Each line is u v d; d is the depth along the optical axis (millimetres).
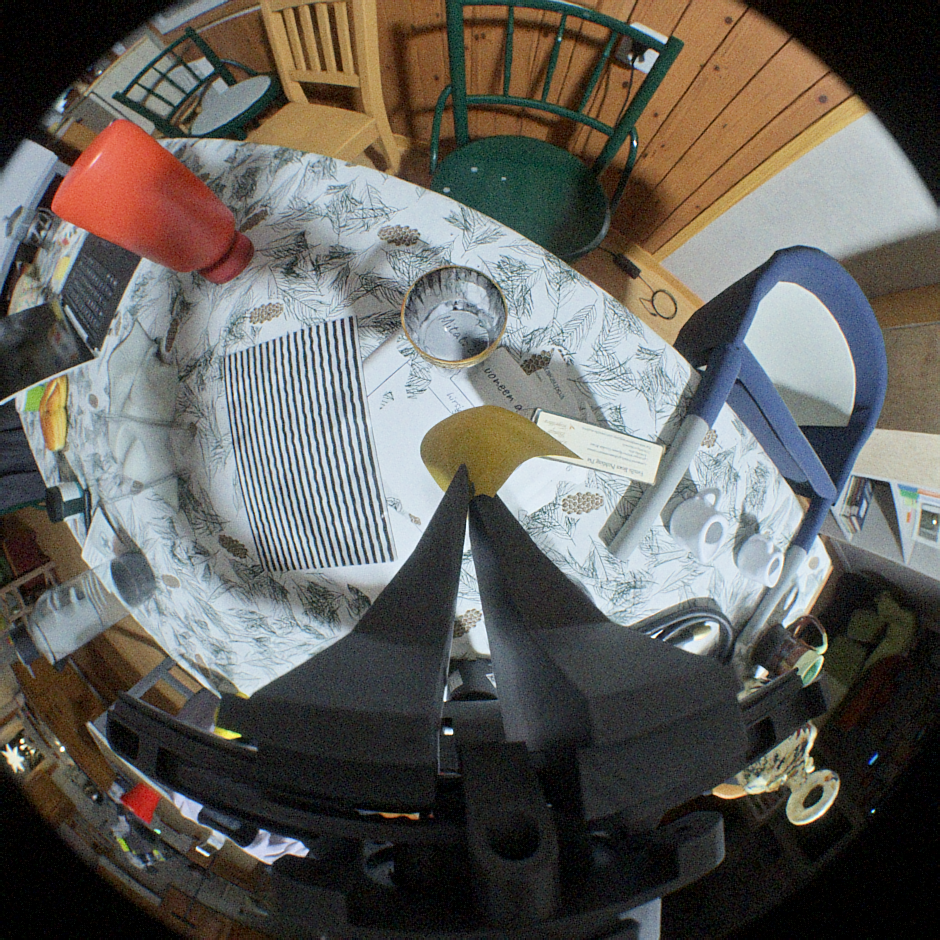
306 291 296
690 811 1487
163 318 297
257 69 430
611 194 739
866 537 592
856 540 643
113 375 276
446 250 288
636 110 309
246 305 296
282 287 295
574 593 58
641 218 762
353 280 294
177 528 330
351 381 306
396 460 316
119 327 296
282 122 500
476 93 539
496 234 283
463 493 85
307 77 381
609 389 306
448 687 310
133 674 1288
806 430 373
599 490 318
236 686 361
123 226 118
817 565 328
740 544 326
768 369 419
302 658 349
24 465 445
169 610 348
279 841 350
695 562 328
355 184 274
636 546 303
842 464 277
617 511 321
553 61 267
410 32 319
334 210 282
